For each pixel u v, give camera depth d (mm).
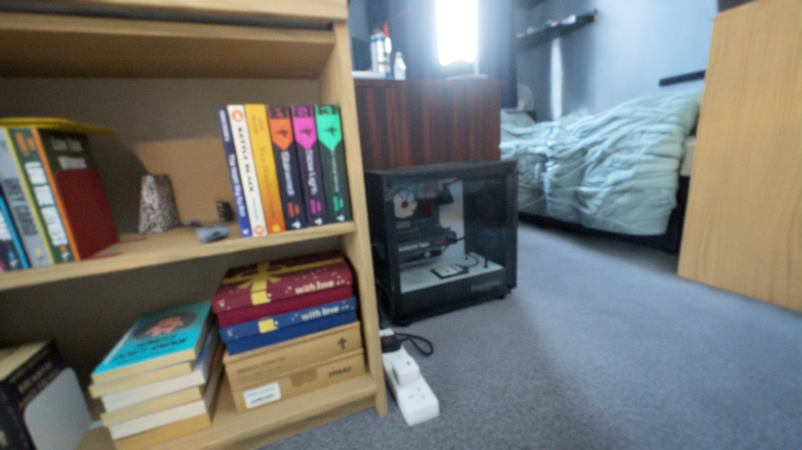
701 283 1051
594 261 1301
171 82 600
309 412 558
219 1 384
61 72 514
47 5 361
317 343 584
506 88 2741
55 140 421
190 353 502
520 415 599
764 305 898
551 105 2807
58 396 497
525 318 924
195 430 526
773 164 862
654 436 538
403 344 845
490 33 2609
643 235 1311
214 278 694
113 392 472
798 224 836
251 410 561
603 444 531
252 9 397
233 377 536
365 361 672
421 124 1054
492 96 1132
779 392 607
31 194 402
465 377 708
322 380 601
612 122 1404
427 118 1058
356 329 610
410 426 590
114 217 608
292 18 425
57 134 426
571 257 1363
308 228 522
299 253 751
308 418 597
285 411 555
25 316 588
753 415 563
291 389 581
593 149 1432
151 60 489
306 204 518
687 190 1147
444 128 1088
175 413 508
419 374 678
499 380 691
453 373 723
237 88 641
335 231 529
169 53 465
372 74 978
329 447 563
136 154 602
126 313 646
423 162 1084
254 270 627
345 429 598
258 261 720
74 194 435
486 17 2550
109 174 593
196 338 529
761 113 868
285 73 623
